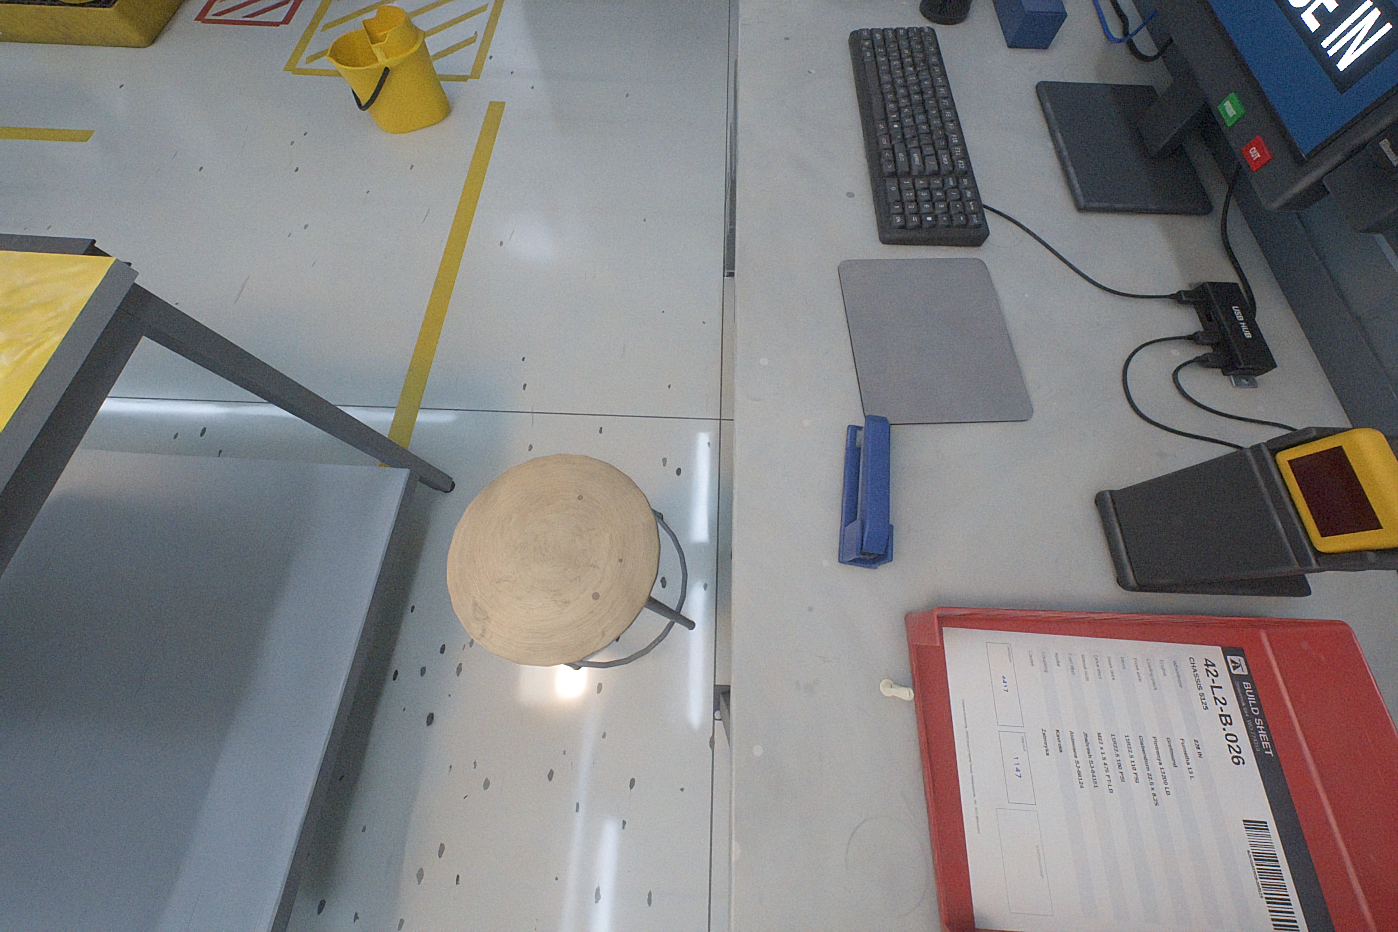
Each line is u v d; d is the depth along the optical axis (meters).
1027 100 0.699
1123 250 0.595
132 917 0.863
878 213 0.597
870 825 0.371
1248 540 0.337
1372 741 0.355
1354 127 0.405
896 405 0.503
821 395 0.510
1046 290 0.569
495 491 0.732
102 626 1.040
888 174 0.614
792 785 0.380
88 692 0.993
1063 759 0.386
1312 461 0.303
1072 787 0.379
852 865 0.361
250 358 0.765
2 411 0.502
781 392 0.511
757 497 0.467
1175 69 0.719
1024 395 0.511
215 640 1.035
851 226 0.600
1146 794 0.378
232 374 0.749
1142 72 0.729
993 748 0.388
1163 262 0.589
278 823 0.918
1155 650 0.418
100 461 1.179
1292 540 0.312
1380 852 0.348
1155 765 0.386
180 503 1.144
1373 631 0.432
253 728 0.976
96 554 1.096
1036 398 0.514
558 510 0.723
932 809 0.366
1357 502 0.281
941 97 0.661
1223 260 0.592
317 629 1.047
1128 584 0.428
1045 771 0.383
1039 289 0.569
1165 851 0.365
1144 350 0.540
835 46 0.737
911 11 0.776
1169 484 0.396
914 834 0.369
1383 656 0.424
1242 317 0.532
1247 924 0.350
